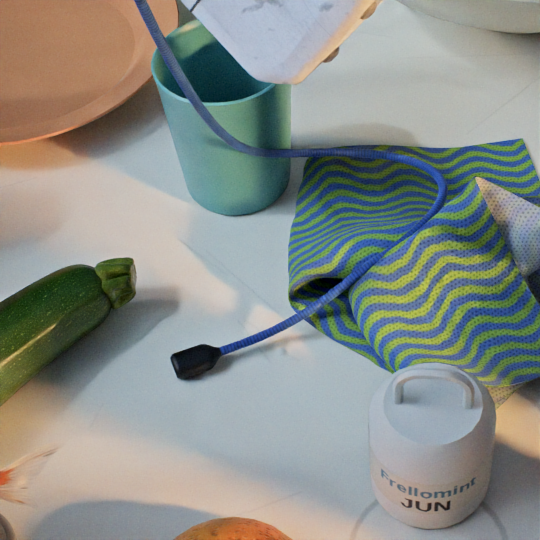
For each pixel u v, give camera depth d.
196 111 0.542
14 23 0.775
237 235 0.649
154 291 0.628
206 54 0.646
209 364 0.586
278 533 0.512
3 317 0.574
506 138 0.680
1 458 0.569
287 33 0.330
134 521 0.543
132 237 0.653
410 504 0.513
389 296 0.579
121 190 0.677
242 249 0.642
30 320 0.576
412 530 0.529
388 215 0.623
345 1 0.313
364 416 0.570
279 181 0.652
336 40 0.325
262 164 0.630
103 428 0.576
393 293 0.579
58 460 0.566
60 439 0.574
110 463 0.563
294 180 0.671
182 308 0.619
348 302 0.608
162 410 0.580
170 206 0.666
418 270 0.577
